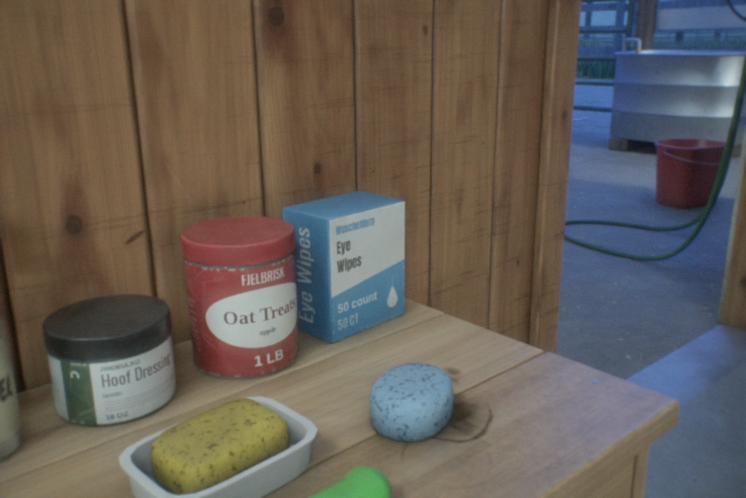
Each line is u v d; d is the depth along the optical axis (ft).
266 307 2.071
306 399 1.996
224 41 2.274
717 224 10.196
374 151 2.794
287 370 2.170
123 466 1.554
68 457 1.757
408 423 1.747
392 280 2.502
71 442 1.807
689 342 6.394
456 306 3.341
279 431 1.636
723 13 16.408
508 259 3.536
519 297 3.669
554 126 3.456
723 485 4.409
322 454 1.736
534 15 3.268
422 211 3.049
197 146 2.289
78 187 2.070
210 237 2.067
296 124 2.523
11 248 1.985
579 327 6.733
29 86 1.929
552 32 3.319
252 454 1.582
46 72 1.950
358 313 2.409
